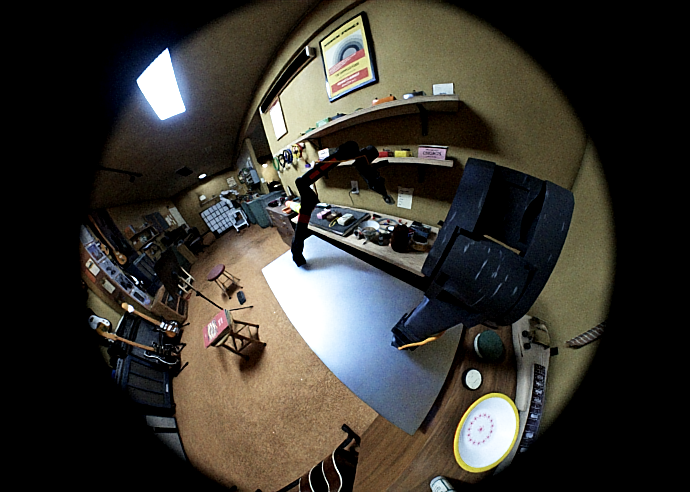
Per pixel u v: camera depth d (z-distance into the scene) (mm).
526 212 52
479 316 63
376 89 424
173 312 874
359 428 410
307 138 810
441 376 208
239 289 1523
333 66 384
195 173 2435
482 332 241
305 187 406
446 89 209
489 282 54
